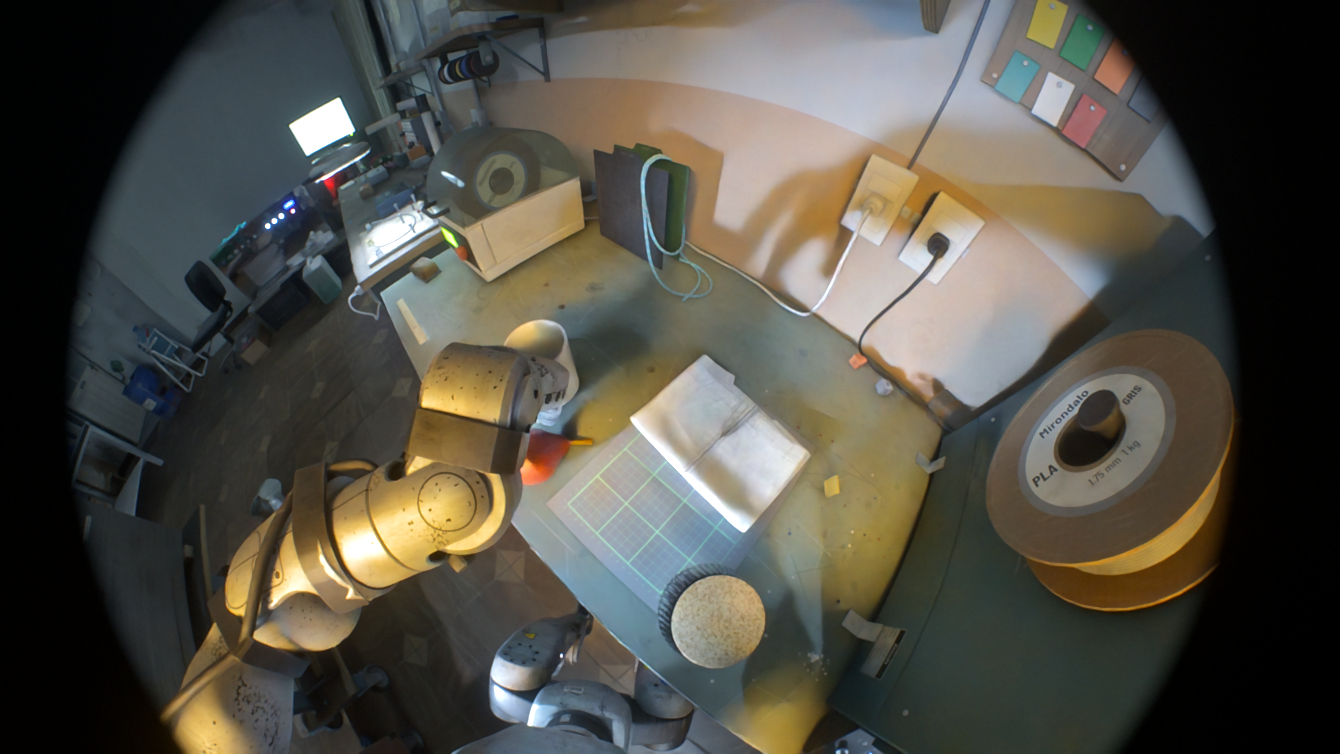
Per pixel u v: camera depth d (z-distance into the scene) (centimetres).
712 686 24.6
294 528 7.7
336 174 150.3
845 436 40.3
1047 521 9.9
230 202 102.6
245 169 99.2
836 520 34.2
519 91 60.2
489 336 47.1
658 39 32.7
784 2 19.2
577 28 37.1
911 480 36.8
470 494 11.2
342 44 94.8
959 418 40.9
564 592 95.0
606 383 43.2
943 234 25.8
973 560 19.3
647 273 56.1
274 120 95.4
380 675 64.0
